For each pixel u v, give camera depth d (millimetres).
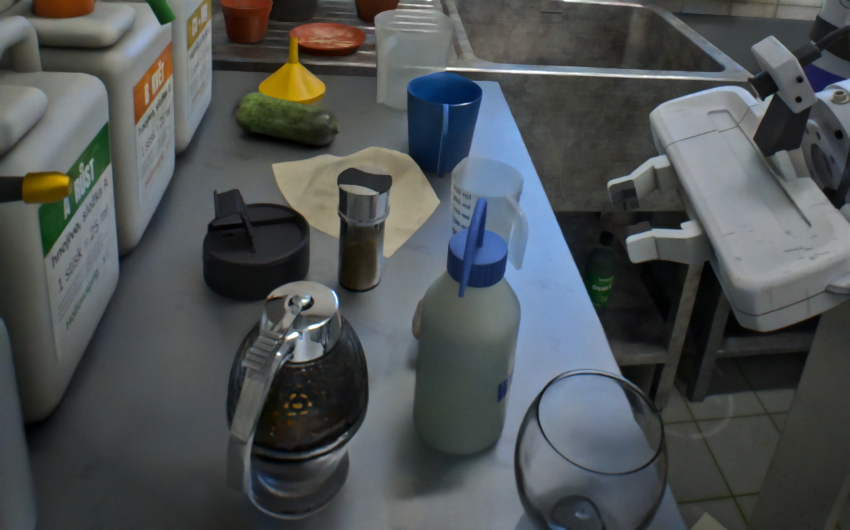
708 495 1418
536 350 607
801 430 945
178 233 706
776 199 404
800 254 356
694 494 1418
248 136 918
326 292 438
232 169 836
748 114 476
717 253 378
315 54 1229
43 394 463
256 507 440
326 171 803
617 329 1612
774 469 982
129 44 628
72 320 498
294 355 406
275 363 387
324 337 414
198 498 440
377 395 541
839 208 414
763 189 415
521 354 601
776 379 1759
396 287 667
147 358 547
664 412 1625
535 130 1303
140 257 663
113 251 585
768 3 1987
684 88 1324
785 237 371
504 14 1751
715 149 461
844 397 894
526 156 952
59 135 472
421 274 690
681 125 498
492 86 1175
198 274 651
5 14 584
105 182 559
